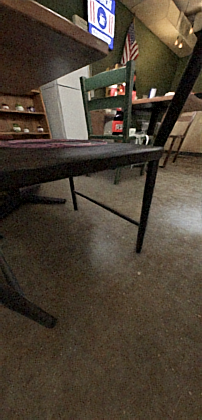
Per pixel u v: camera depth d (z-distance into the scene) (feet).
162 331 0.976
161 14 7.667
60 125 6.779
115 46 7.968
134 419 0.676
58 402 0.716
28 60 1.373
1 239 1.789
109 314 1.064
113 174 4.618
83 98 2.922
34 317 0.761
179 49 10.849
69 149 0.613
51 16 0.919
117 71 2.235
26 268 1.414
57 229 1.984
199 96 3.322
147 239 1.818
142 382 0.776
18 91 2.442
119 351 0.885
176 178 4.286
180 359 0.856
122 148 0.673
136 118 12.598
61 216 2.291
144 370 0.815
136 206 2.629
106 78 2.382
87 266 1.443
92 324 1.008
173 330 0.982
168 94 2.949
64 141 1.105
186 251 1.640
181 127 8.105
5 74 1.718
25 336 0.945
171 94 2.927
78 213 2.381
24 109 6.682
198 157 8.094
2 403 0.711
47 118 7.170
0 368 0.816
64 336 0.947
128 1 6.931
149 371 0.812
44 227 2.023
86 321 1.023
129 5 7.148
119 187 3.530
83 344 0.912
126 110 2.538
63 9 5.775
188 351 0.888
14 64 1.458
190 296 1.188
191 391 0.751
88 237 1.840
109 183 3.799
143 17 7.881
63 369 0.815
